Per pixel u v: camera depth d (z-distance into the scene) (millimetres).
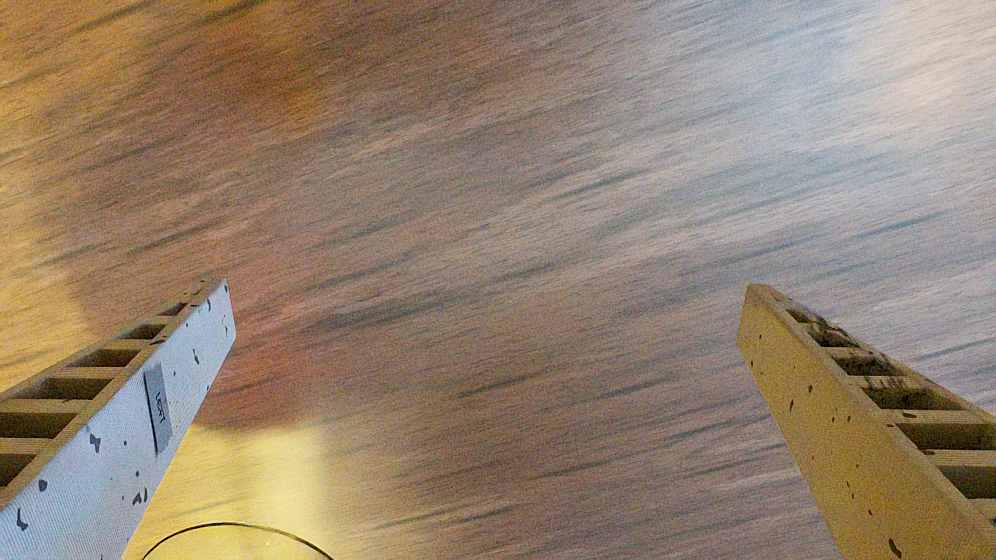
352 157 182
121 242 193
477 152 181
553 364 210
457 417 219
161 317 110
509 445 224
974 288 196
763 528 239
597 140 179
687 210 187
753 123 176
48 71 173
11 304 203
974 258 192
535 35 167
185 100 175
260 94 174
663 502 234
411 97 174
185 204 188
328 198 187
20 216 190
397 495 234
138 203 188
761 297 120
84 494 82
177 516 240
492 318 203
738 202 186
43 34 169
